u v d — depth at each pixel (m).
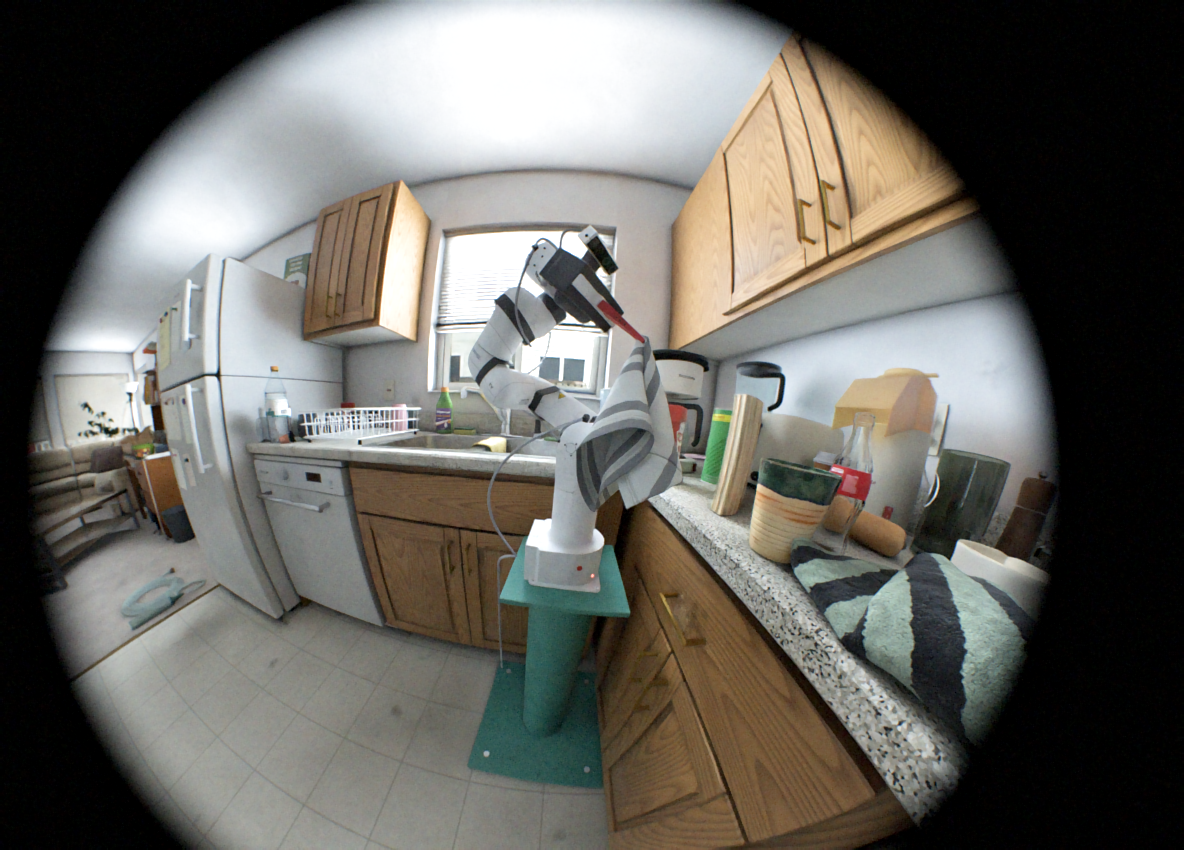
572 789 0.427
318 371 0.942
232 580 0.721
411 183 0.774
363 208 0.603
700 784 0.150
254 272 0.477
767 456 0.418
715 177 0.434
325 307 0.711
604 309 0.279
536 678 0.482
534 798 0.401
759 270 0.385
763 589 0.155
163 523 0.858
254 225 0.654
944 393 0.157
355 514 0.714
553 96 0.380
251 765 0.243
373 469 0.638
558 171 0.760
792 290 0.320
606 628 0.751
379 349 1.090
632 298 0.953
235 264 0.395
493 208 0.847
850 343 0.356
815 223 0.204
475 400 1.146
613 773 0.363
